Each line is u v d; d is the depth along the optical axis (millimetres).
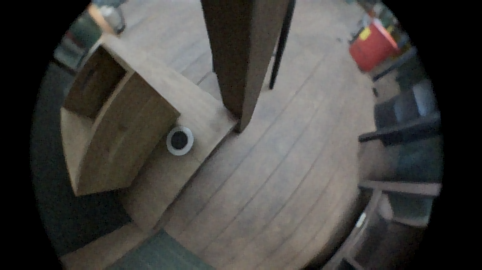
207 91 551
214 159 524
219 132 330
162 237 445
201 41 585
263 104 544
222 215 503
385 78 590
